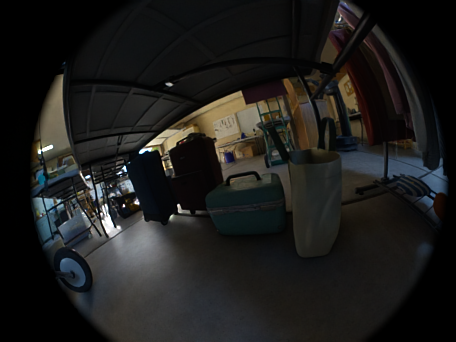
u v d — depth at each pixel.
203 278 0.291
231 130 5.115
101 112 0.217
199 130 5.620
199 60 0.268
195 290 0.243
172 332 0.083
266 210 0.404
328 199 0.203
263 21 0.124
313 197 0.217
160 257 0.397
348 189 0.532
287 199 0.695
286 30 0.151
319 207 0.215
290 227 0.450
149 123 0.602
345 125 1.471
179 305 0.180
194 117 5.517
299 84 3.550
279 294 0.195
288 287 0.207
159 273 0.302
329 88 1.197
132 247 0.458
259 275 0.275
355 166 0.803
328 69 0.137
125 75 0.160
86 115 0.150
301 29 0.130
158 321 0.103
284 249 0.349
